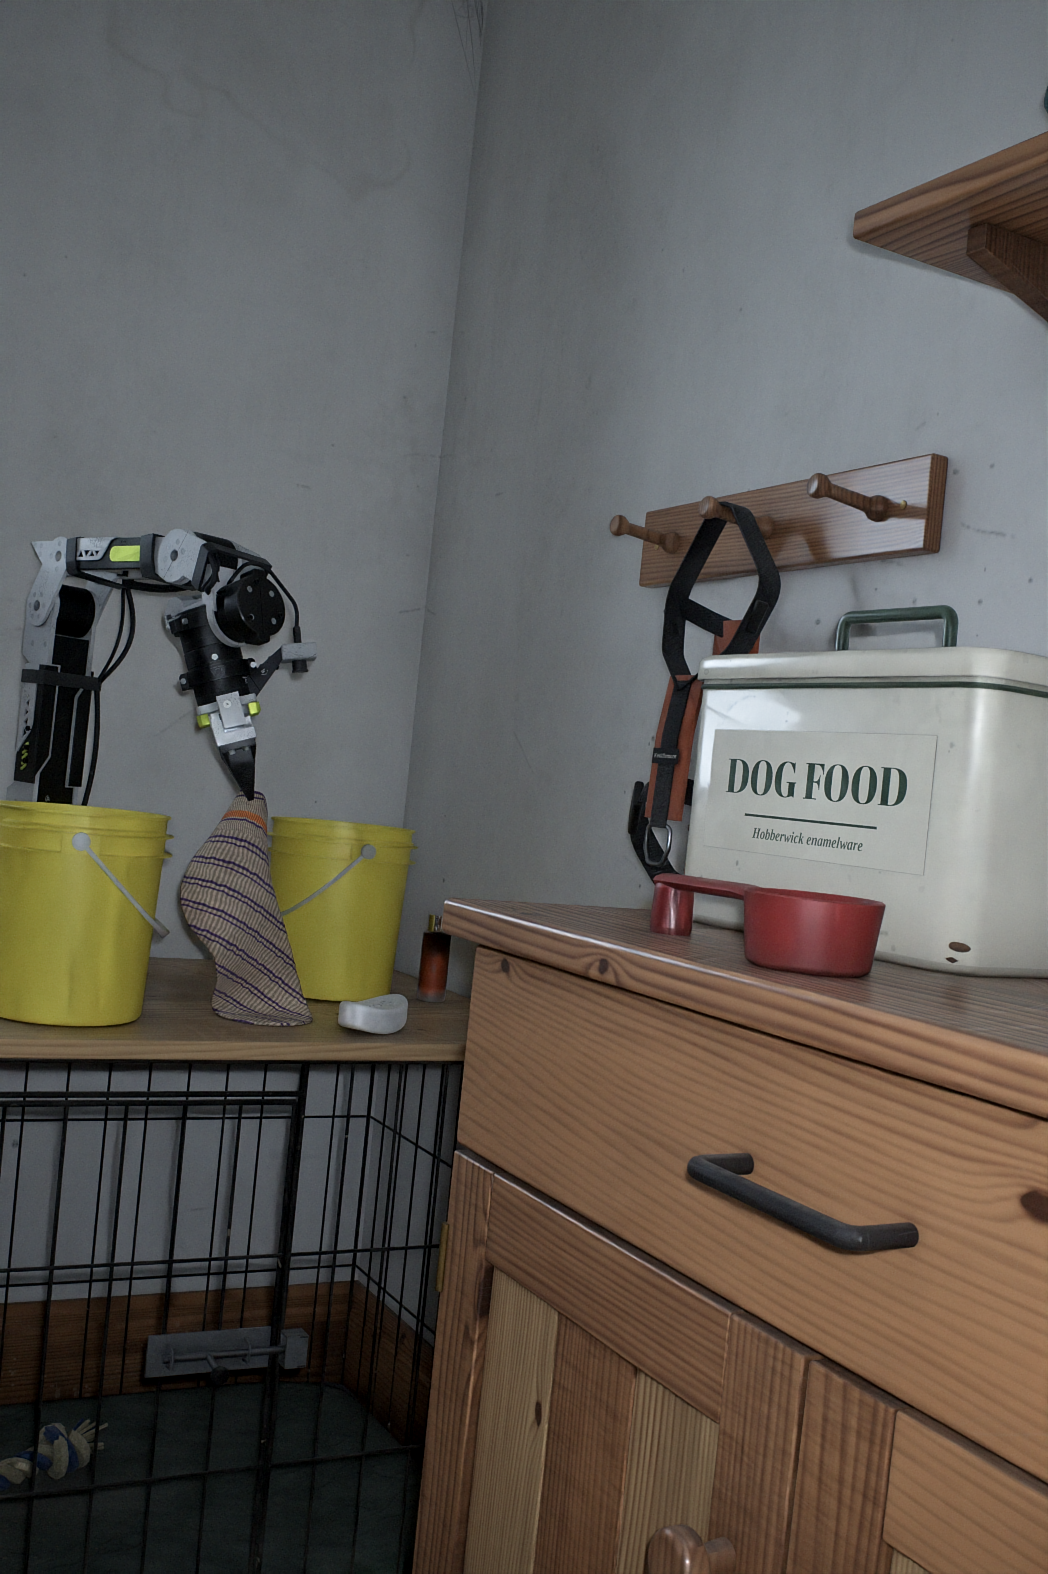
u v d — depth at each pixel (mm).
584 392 1767
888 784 830
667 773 1354
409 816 2098
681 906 863
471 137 2112
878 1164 628
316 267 2014
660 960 753
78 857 1382
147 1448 1774
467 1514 927
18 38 1817
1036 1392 545
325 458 2033
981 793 784
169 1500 1649
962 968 786
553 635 1781
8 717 1855
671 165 1640
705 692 977
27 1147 1890
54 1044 1331
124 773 1926
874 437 1306
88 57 1858
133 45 1883
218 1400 1920
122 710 1921
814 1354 663
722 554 1459
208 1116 2001
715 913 949
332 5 2005
